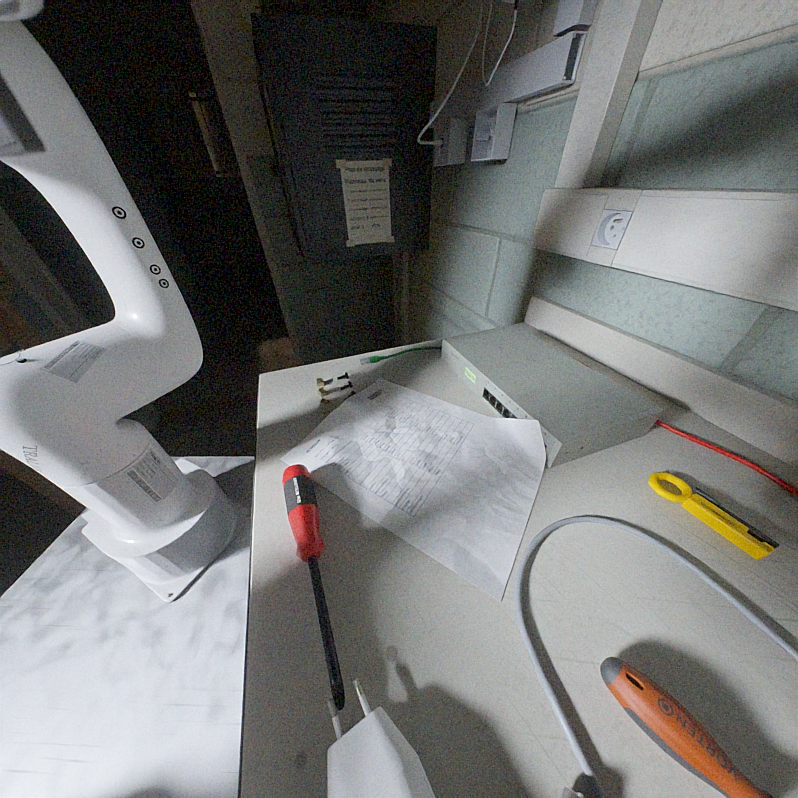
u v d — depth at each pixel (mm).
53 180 200
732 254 296
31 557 1169
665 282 400
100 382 237
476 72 630
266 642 212
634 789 156
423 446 359
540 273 597
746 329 338
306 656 205
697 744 152
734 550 250
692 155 344
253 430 1721
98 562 371
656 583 233
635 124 392
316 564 238
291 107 709
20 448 216
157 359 269
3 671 289
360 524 282
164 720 258
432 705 184
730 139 314
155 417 1798
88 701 270
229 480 466
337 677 183
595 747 168
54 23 2695
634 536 263
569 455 322
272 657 205
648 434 362
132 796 227
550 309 569
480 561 250
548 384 383
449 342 490
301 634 215
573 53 436
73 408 226
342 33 665
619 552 252
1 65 161
